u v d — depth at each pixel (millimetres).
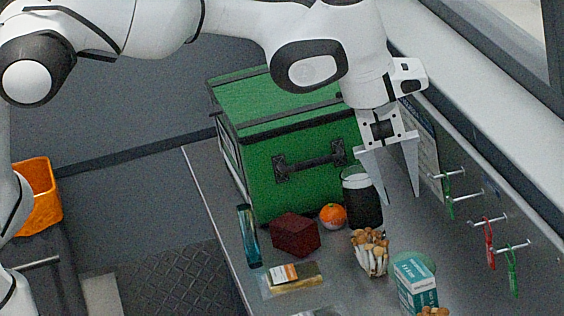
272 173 2263
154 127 3305
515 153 1837
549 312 1752
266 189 2272
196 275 3495
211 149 2679
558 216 1746
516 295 1782
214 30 1899
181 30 1784
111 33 1744
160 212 3401
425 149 2201
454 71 2161
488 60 2179
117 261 3426
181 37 1794
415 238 2180
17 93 1713
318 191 2302
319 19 1810
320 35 1813
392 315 1973
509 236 1851
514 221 1808
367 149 1948
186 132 3331
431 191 2247
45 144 3253
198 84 3289
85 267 3411
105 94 3240
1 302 1940
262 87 2419
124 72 3230
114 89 3241
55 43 1717
